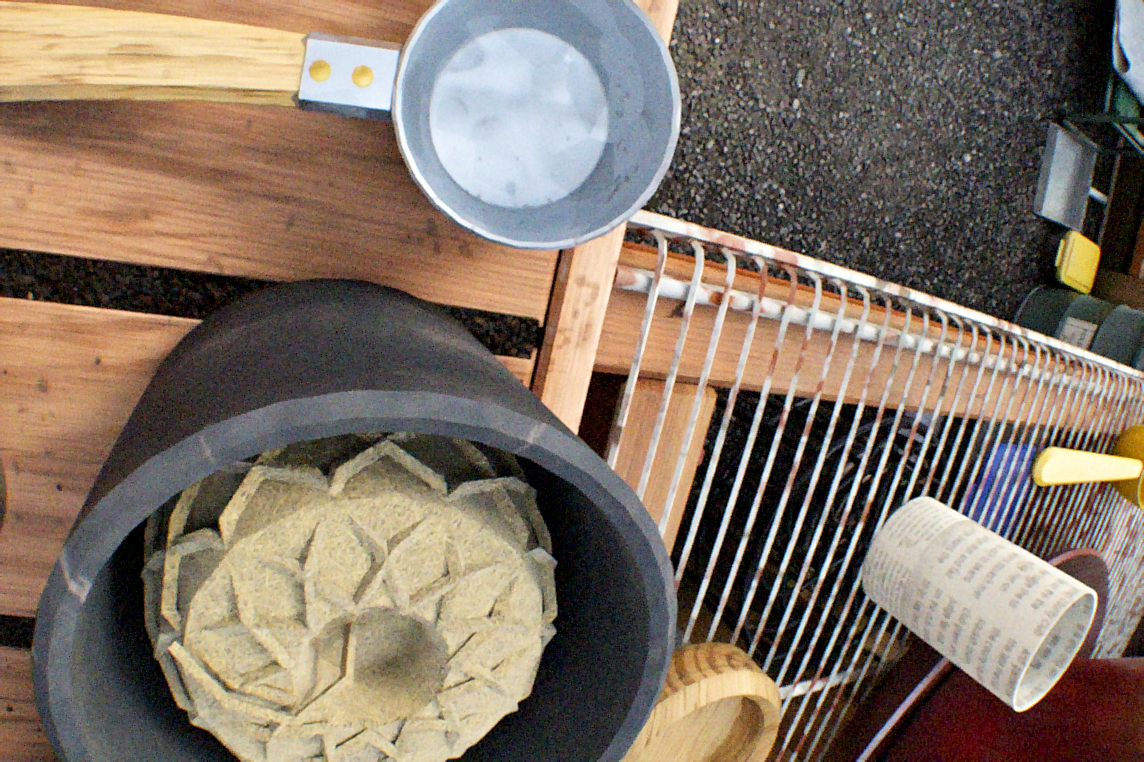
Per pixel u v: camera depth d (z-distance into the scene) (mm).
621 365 205
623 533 94
